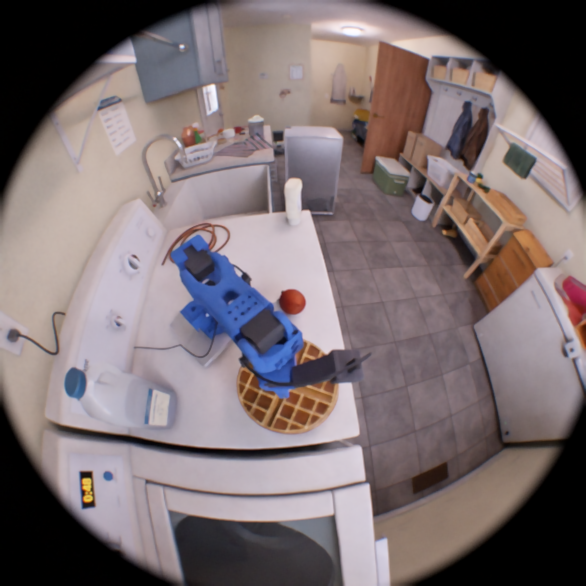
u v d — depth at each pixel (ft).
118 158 1.695
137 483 0.869
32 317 0.762
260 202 4.017
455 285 5.421
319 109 12.021
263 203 4.046
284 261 1.908
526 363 2.590
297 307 1.446
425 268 5.747
